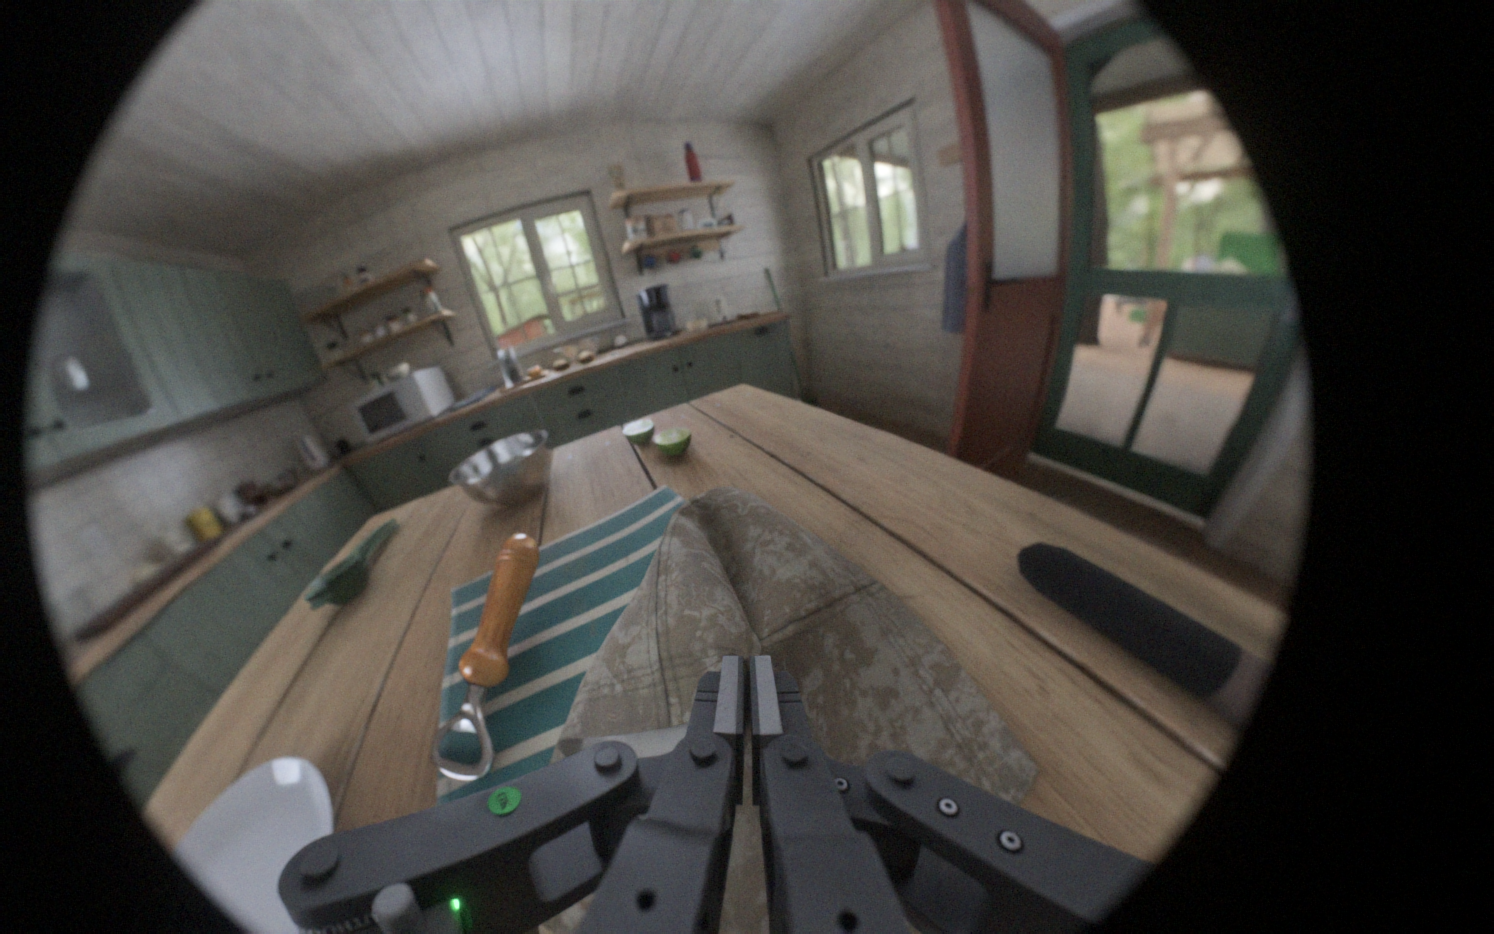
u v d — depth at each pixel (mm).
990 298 644
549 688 140
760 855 60
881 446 275
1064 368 904
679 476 325
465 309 1683
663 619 113
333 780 83
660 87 1236
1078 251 683
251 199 709
